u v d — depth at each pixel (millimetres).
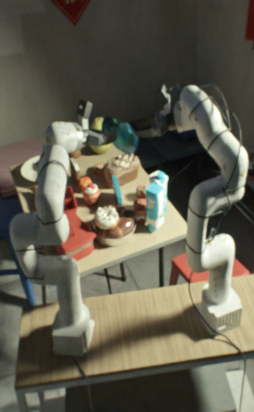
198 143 3202
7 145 3116
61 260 1410
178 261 2088
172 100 3642
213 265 1430
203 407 1721
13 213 2455
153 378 1830
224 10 3054
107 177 1964
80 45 3163
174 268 2104
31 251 1354
